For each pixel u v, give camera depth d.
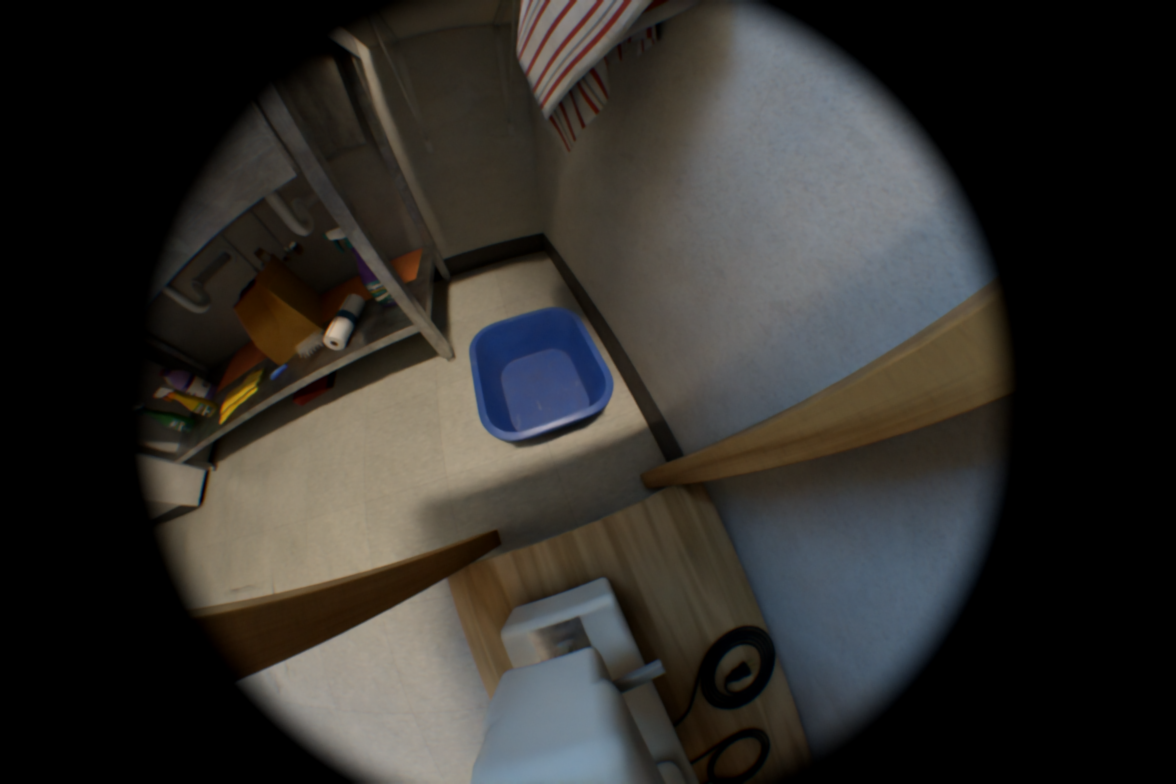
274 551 0.368
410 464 0.537
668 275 0.315
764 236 0.155
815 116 0.062
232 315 0.452
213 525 0.343
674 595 0.279
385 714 0.220
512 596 0.282
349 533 0.436
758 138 0.107
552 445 0.568
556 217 0.681
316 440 0.556
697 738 0.151
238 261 0.353
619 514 0.343
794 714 0.138
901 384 0.057
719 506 0.370
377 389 0.648
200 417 0.371
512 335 0.607
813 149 0.078
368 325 0.522
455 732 0.227
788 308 0.163
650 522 0.336
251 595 0.279
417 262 0.666
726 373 0.276
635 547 0.318
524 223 0.850
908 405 0.055
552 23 0.086
